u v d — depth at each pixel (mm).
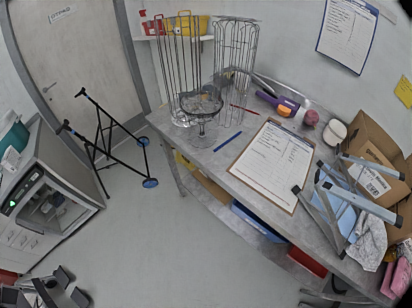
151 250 979
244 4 456
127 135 1762
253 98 620
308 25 339
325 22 265
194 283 816
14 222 396
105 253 924
